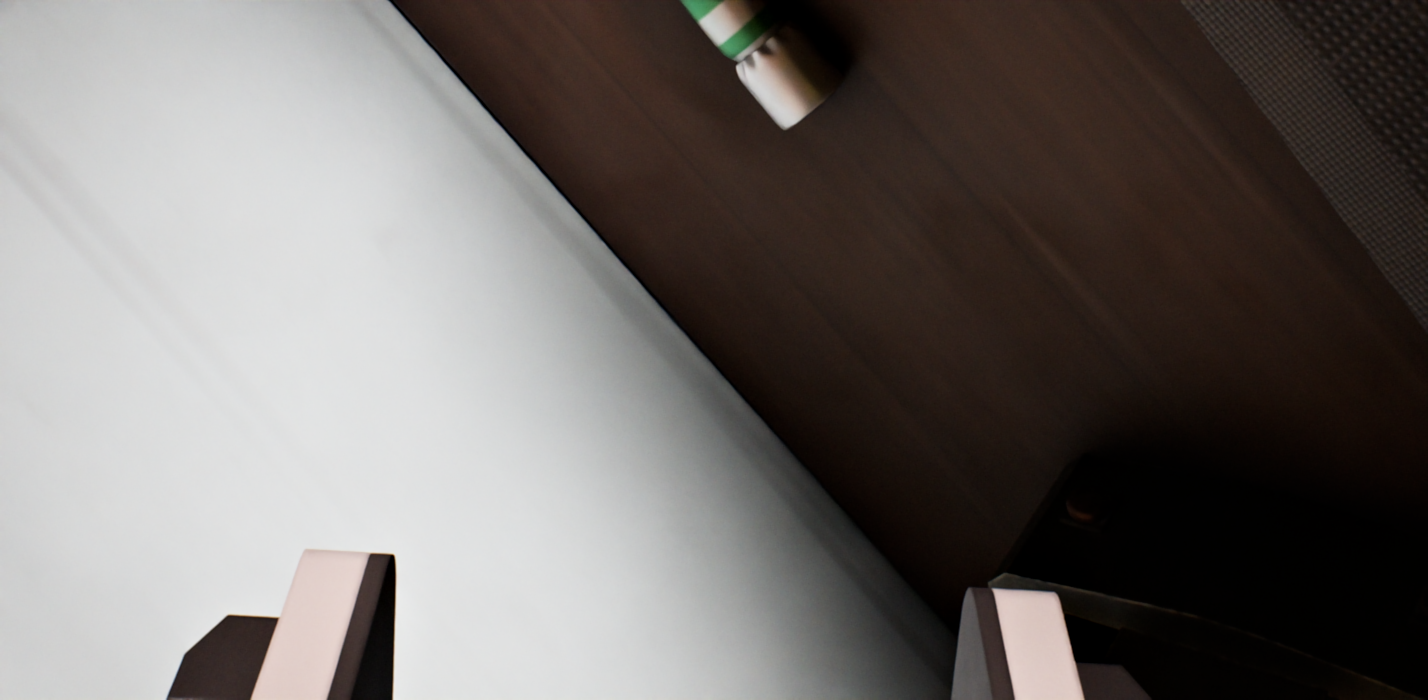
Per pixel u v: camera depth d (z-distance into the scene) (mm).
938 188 345
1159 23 305
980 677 155
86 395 334
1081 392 350
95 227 348
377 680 157
